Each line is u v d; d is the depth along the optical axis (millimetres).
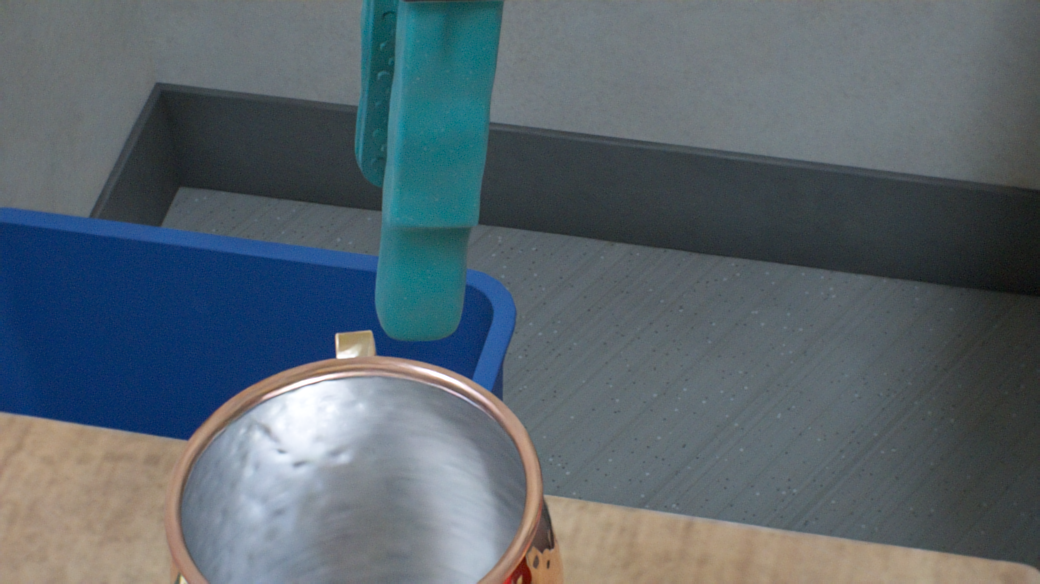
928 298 1923
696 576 808
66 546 829
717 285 1943
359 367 734
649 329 1919
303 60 1939
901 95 1834
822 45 1822
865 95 1841
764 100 1865
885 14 1792
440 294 615
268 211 2019
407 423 755
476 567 780
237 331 1539
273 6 1911
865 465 1825
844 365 1886
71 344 1578
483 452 750
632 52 1864
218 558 759
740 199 1921
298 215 2014
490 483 758
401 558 787
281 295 1514
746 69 1851
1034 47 1781
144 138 1958
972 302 1918
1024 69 1795
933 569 805
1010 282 1913
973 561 806
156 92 1976
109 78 1900
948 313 1912
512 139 1933
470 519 773
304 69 1944
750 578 807
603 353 1906
